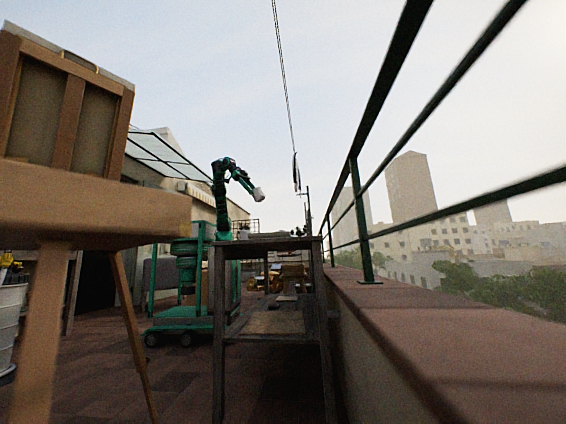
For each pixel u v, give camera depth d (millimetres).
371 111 583
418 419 235
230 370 1276
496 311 350
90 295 4754
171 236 410
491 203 233
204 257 5939
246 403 978
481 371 180
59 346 1776
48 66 621
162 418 906
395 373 294
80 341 1874
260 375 1210
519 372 176
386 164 521
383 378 351
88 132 695
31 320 254
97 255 5107
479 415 132
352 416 738
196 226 1841
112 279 5895
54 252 298
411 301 446
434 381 172
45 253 291
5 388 1184
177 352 1562
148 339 1673
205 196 5786
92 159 708
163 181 4450
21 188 269
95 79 672
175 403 998
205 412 931
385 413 355
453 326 289
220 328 933
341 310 808
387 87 501
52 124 635
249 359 1406
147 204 377
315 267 914
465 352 214
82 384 1191
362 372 514
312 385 1094
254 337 918
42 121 620
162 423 879
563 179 164
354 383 642
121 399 1044
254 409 937
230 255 1133
